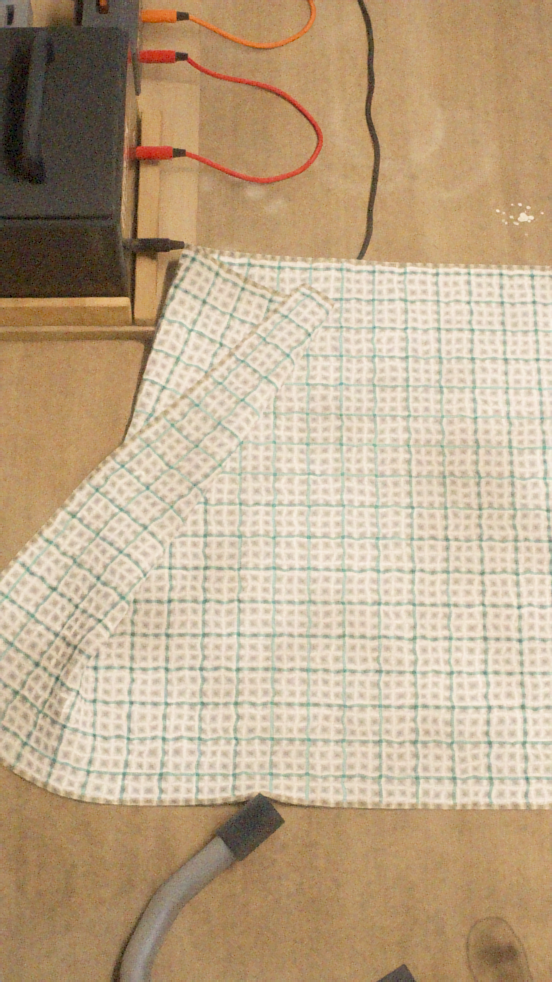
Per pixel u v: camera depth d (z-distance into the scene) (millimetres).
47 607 994
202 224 1117
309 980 906
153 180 1100
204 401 1051
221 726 965
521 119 1162
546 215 1127
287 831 942
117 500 1015
